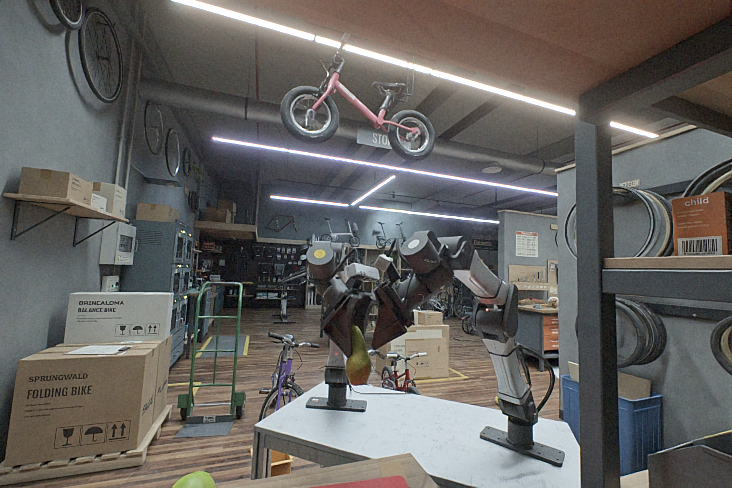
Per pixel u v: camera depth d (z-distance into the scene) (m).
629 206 2.463
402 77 4.222
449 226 12.405
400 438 0.847
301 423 0.907
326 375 0.994
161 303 2.445
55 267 2.220
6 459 1.775
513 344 0.770
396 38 0.235
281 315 7.824
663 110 0.644
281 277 10.014
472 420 0.969
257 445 0.878
